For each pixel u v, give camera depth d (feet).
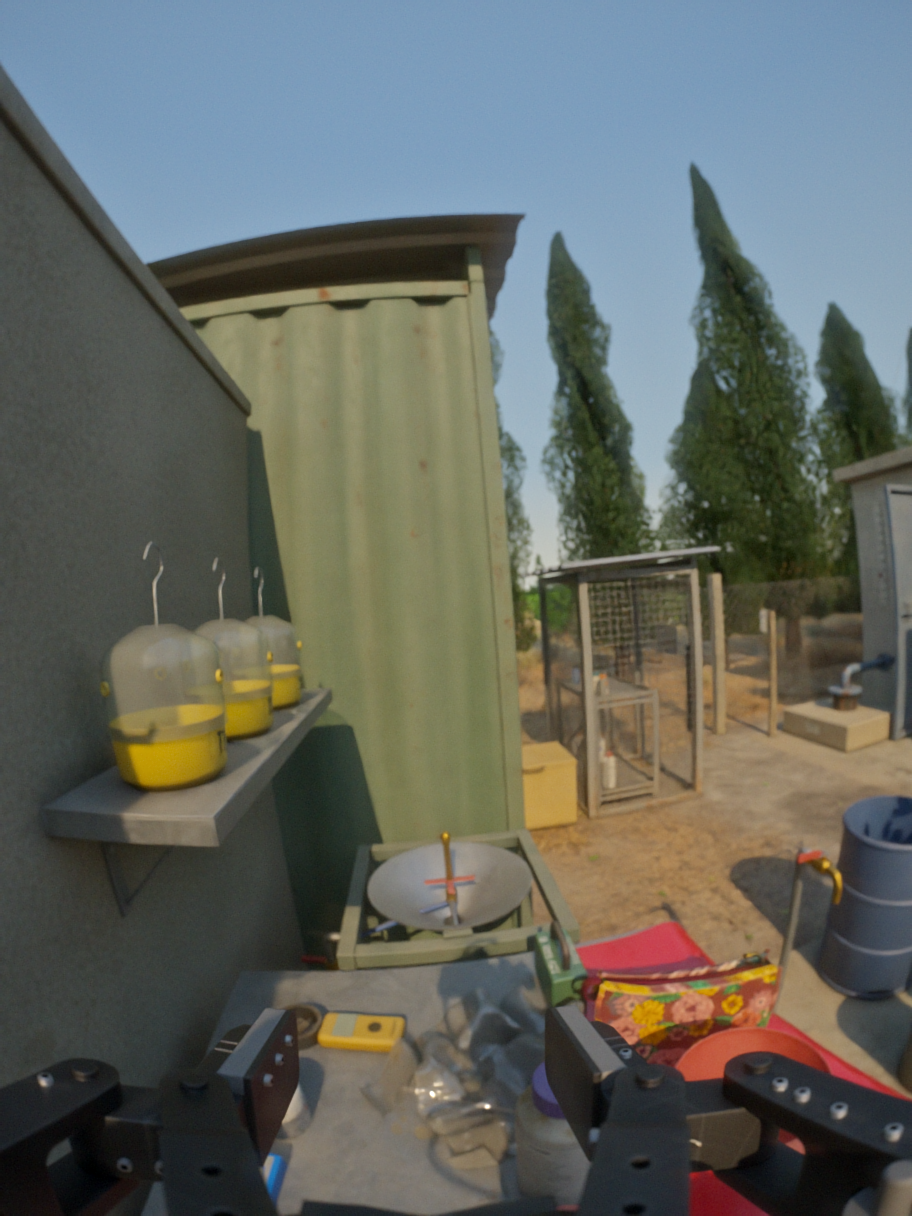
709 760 11.466
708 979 1.317
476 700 4.195
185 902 2.021
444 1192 0.845
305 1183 0.843
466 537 4.180
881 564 12.398
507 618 4.147
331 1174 0.893
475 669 4.188
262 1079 0.208
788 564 22.078
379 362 4.067
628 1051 0.242
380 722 4.127
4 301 1.022
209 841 1.261
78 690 1.521
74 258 1.341
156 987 1.548
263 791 3.551
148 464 2.154
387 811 4.129
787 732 12.390
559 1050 0.273
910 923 3.111
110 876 1.487
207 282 3.984
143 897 1.675
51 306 1.272
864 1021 2.959
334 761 4.020
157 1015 1.475
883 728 10.187
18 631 1.221
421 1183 0.880
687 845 7.593
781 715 14.180
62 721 1.400
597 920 5.945
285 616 4.048
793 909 3.115
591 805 9.224
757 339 23.186
